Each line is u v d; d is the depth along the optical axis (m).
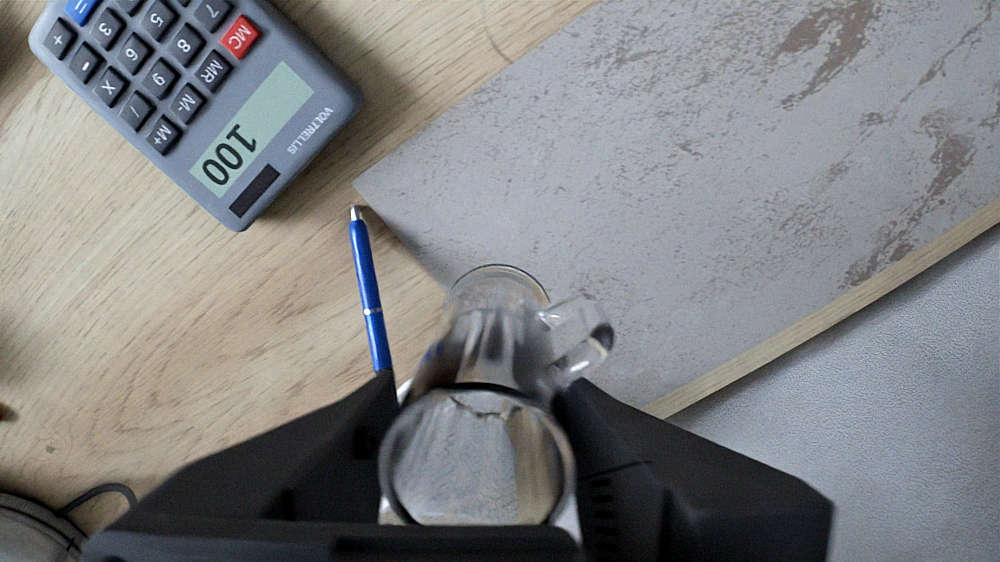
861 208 0.308
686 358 0.350
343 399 0.114
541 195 0.295
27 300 0.308
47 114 0.260
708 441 0.092
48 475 0.377
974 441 0.264
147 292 0.310
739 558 0.067
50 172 0.274
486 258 0.310
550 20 0.256
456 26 0.256
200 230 0.295
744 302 0.333
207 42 0.237
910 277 0.334
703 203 0.302
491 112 0.273
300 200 0.290
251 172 0.263
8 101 0.255
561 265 0.315
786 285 0.329
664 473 0.079
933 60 0.270
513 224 0.301
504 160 0.285
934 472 0.267
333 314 0.323
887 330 0.352
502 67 0.265
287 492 0.073
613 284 0.322
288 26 0.241
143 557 0.058
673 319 0.336
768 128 0.284
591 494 0.113
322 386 0.347
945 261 0.360
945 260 0.361
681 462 0.083
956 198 0.308
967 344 0.307
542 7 0.254
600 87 0.270
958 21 0.260
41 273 0.301
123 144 0.271
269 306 0.319
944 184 0.303
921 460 0.276
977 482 0.248
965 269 0.345
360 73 0.263
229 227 0.274
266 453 0.084
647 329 0.338
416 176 0.286
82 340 0.323
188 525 0.061
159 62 0.237
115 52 0.237
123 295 0.310
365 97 0.268
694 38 0.262
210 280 0.309
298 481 0.075
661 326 0.338
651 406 0.369
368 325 0.283
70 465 0.372
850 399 0.332
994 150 0.295
